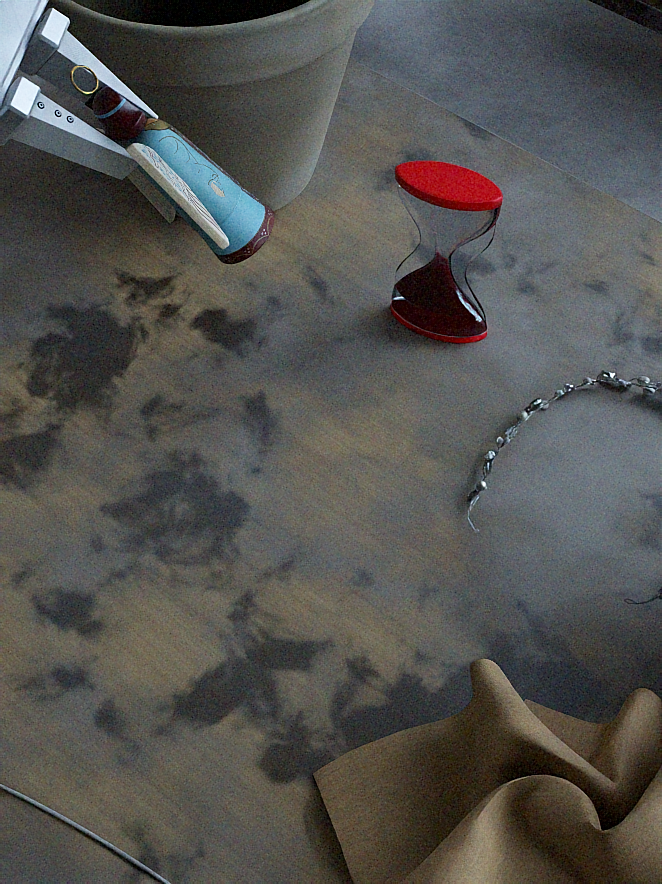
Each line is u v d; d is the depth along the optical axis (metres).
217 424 0.937
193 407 0.946
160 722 0.798
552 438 0.927
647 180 2.289
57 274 1.028
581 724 0.794
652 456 0.917
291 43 0.888
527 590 0.853
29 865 0.745
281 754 0.785
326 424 0.936
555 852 0.711
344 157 1.109
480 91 2.439
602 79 2.460
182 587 0.856
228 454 0.921
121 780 0.776
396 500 0.896
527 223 1.059
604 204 1.072
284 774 0.777
